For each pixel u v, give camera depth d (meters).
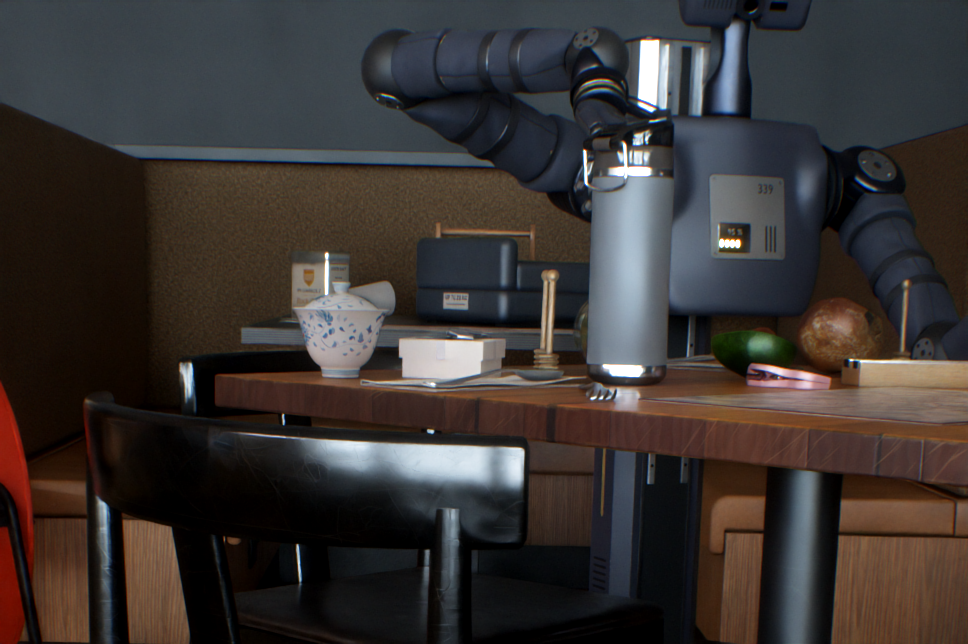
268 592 2.133
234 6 5.131
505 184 5.139
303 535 1.141
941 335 2.376
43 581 3.464
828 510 1.773
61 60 5.157
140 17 5.135
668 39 2.577
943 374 1.839
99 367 4.477
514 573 4.932
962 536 3.464
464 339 1.818
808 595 1.785
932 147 3.660
